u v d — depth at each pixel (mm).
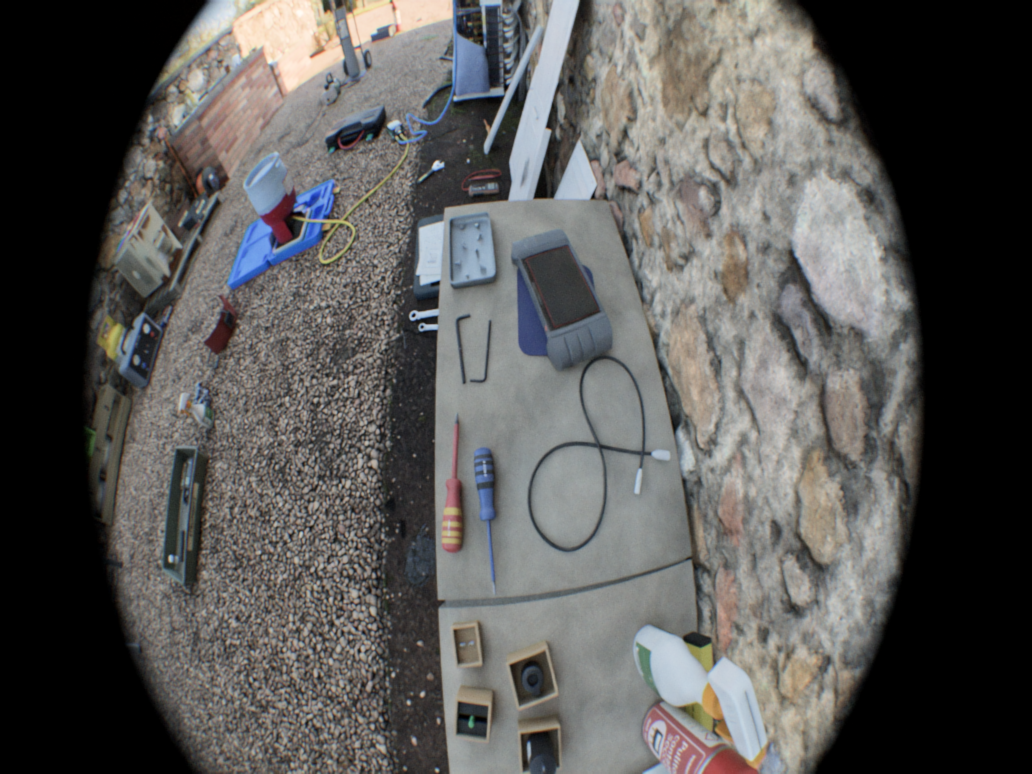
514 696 306
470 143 1568
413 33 2915
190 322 1256
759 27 133
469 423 459
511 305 529
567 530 403
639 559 383
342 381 1057
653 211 471
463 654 346
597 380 477
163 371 1152
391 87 2062
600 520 400
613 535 397
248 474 931
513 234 590
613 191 638
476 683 335
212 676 623
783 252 203
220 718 558
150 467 926
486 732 286
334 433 992
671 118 349
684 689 218
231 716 578
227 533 844
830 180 120
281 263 1321
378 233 1339
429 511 899
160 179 1237
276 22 2266
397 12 2831
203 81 1408
